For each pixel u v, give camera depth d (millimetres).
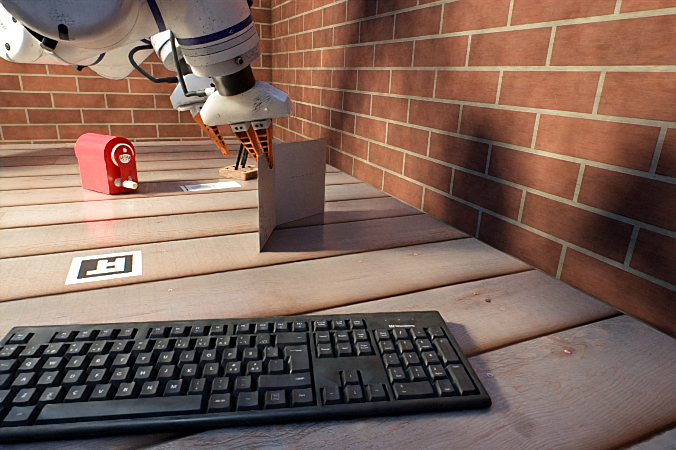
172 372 378
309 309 520
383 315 477
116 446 321
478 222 992
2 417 331
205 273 602
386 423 353
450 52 1024
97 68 749
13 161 1241
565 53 749
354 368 397
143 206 883
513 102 864
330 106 1709
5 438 316
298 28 1957
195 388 363
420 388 376
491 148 932
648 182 645
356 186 1115
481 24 924
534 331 493
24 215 803
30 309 496
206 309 511
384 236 770
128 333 425
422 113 1150
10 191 949
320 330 449
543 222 826
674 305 628
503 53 876
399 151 1273
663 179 625
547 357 447
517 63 846
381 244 732
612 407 381
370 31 1362
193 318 491
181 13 493
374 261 663
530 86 823
